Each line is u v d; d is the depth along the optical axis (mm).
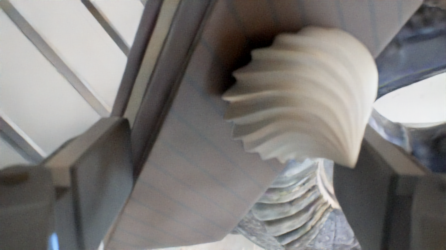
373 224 78
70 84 240
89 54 244
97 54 249
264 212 233
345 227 256
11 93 195
